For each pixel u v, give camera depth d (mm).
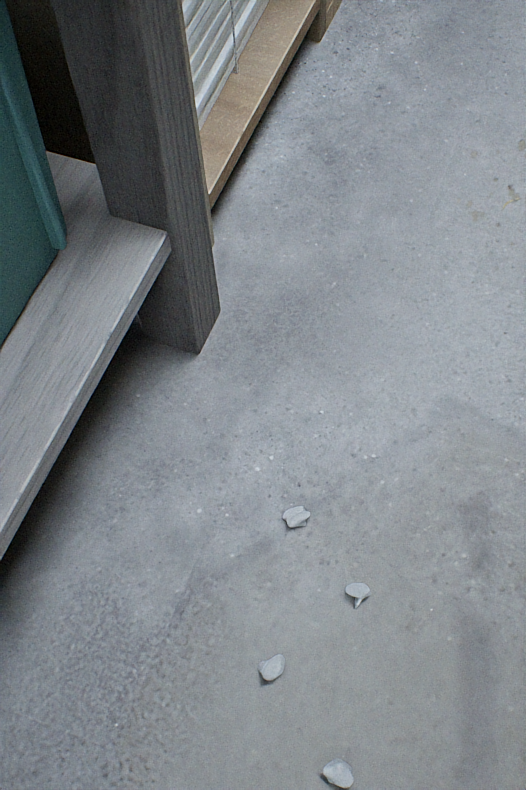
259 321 668
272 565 575
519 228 715
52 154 565
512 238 710
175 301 599
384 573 573
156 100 455
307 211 720
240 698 535
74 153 640
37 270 504
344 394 638
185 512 593
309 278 688
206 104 690
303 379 643
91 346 495
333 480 605
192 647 549
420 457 614
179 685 538
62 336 498
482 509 596
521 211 723
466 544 584
